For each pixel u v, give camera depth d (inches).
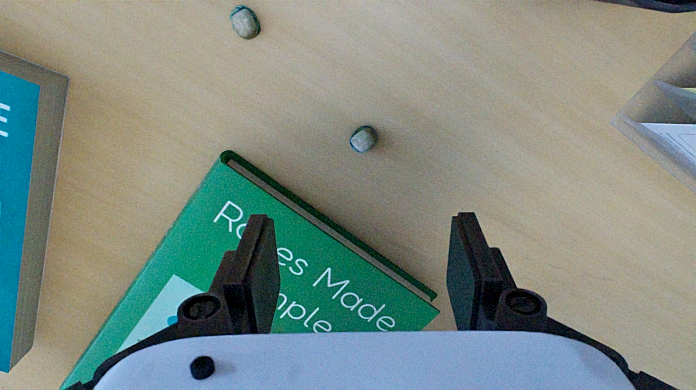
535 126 10.19
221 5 9.26
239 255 5.41
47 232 11.44
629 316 12.29
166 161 10.66
